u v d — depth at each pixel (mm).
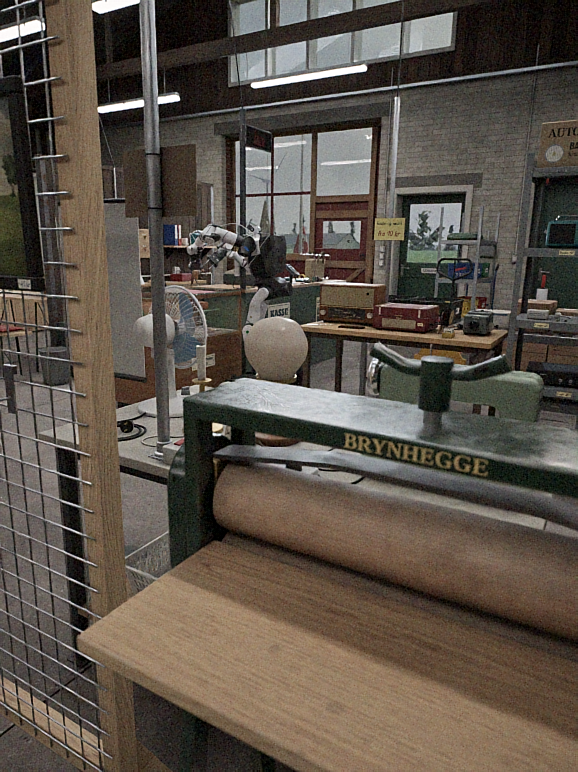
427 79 7384
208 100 9196
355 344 7747
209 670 474
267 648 501
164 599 568
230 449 695
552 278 7329
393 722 424
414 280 8282
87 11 768
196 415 629
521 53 6807
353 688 457
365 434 525
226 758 1431
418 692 453
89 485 917
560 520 490
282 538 626
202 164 9481
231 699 444
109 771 1059
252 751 890
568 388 3198
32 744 1463
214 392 658
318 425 549
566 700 447
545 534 520
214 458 682
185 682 460
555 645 512
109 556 943
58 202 2044
